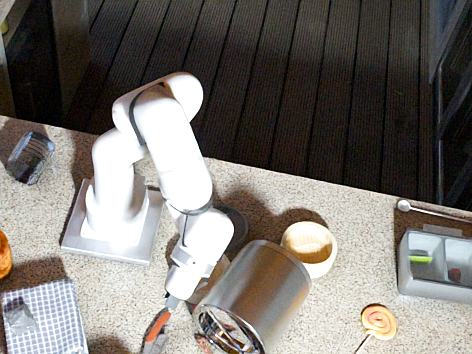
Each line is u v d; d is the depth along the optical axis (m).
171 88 1.271
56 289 1.466
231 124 3.143
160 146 1.185
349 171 3.055
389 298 1.618
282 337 1.531
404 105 3.336
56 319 1.428
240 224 1.687
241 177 1.782
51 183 1.708
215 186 1.756
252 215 1.715
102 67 3.269
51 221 1.644
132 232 1.612
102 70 3.259
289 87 3.324
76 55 3.039
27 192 1.685
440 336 1.574
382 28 3.654
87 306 1.525
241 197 1.744
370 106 3.307
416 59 3.541
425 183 3.060
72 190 1.702
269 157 3.087
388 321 1.571
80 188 1.690
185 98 1.282
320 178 3.015
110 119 3.085
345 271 1.648
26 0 2.347
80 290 1.546
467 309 1.623
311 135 3.186
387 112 3.295
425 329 1.580
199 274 1.244
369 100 3.328
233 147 3.068
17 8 2.319
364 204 1.772
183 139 1.188
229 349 1.485
